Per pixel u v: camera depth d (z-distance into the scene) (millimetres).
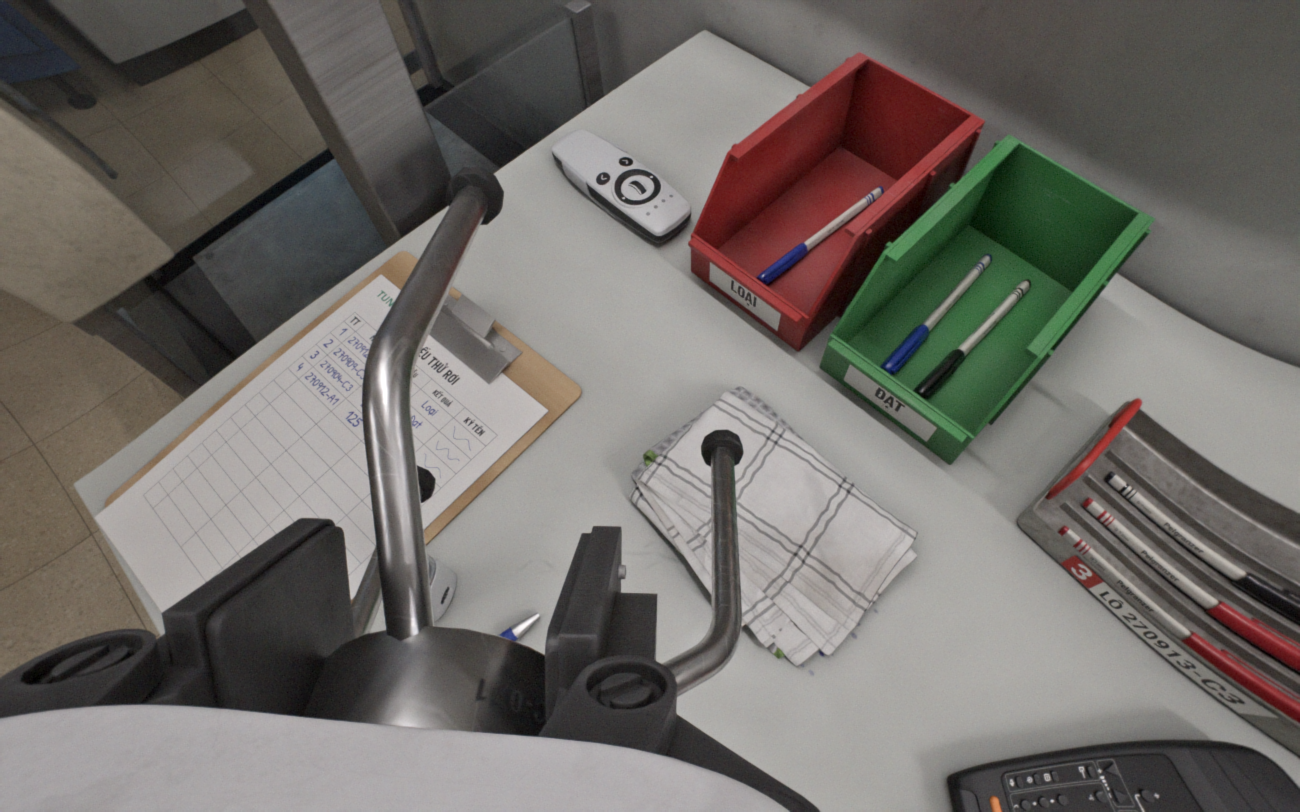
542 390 525
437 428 514
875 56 588
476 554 473
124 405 1486
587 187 601
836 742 406
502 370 531
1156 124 454
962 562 449
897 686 417
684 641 438
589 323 554
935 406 496
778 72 676
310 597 112
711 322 547
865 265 506
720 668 153
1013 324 523
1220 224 468
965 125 491
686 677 145
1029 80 497
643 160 632
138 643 85
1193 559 434
